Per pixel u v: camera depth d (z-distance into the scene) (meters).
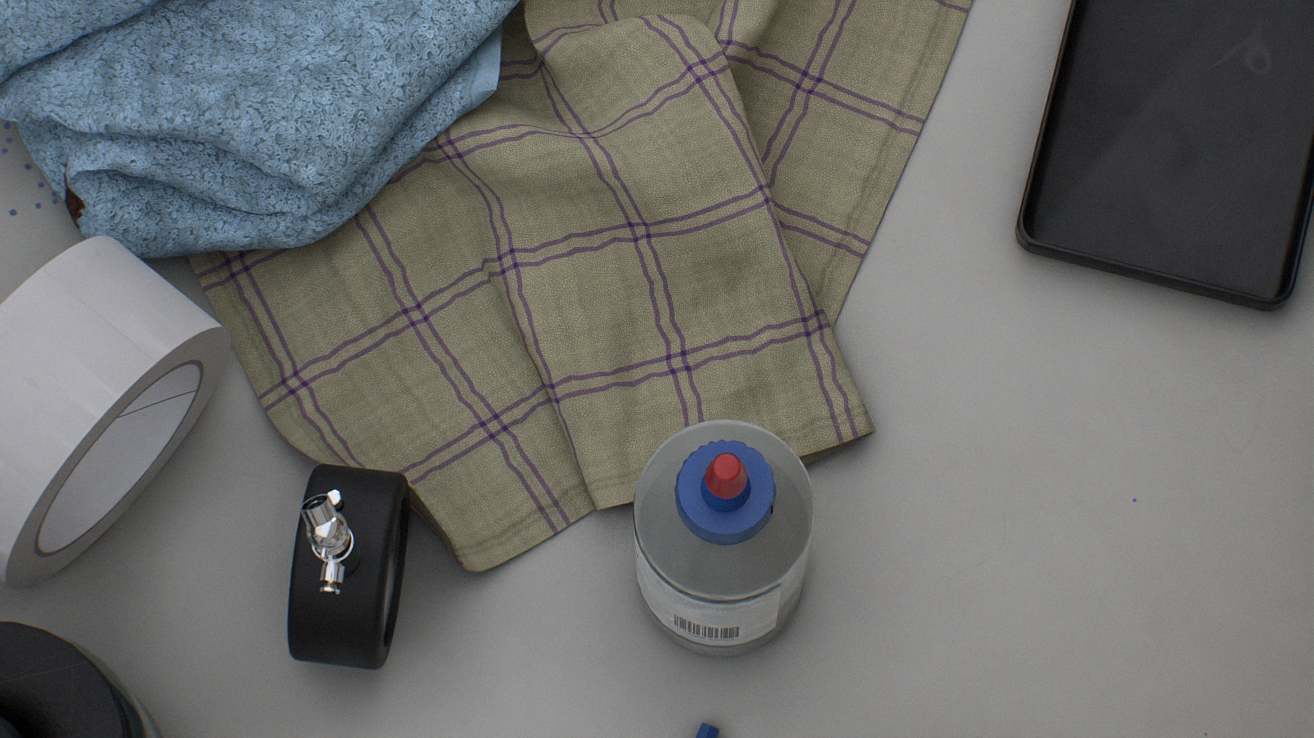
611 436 1.301
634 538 1.221
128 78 1.283
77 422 1.204
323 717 1.286
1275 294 1.324
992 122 1.343
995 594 1.298
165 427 1.292
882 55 1.348
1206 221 1.332
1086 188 1.335
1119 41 1.350
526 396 1.314
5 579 1.235
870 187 1.335
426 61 1.291
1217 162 1.338
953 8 1.353
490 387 1.315
